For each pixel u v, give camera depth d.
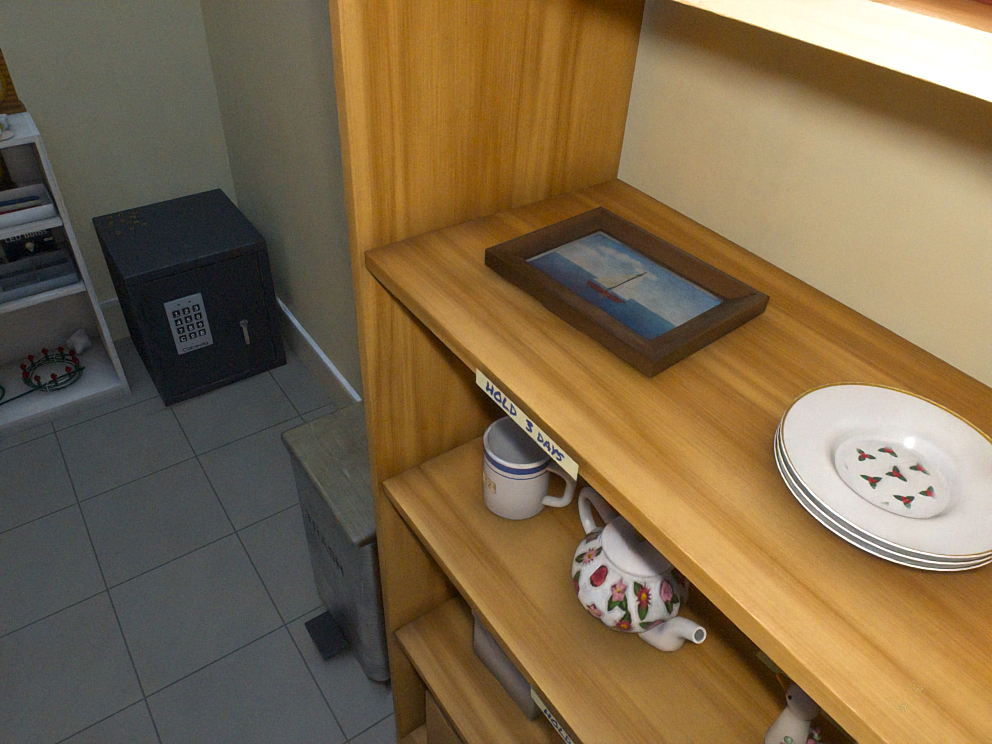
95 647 1.517
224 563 1.698
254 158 2.015
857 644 0.380
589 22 0.680
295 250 1.988
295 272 2.059
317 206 1.726
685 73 0.721
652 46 0.743
